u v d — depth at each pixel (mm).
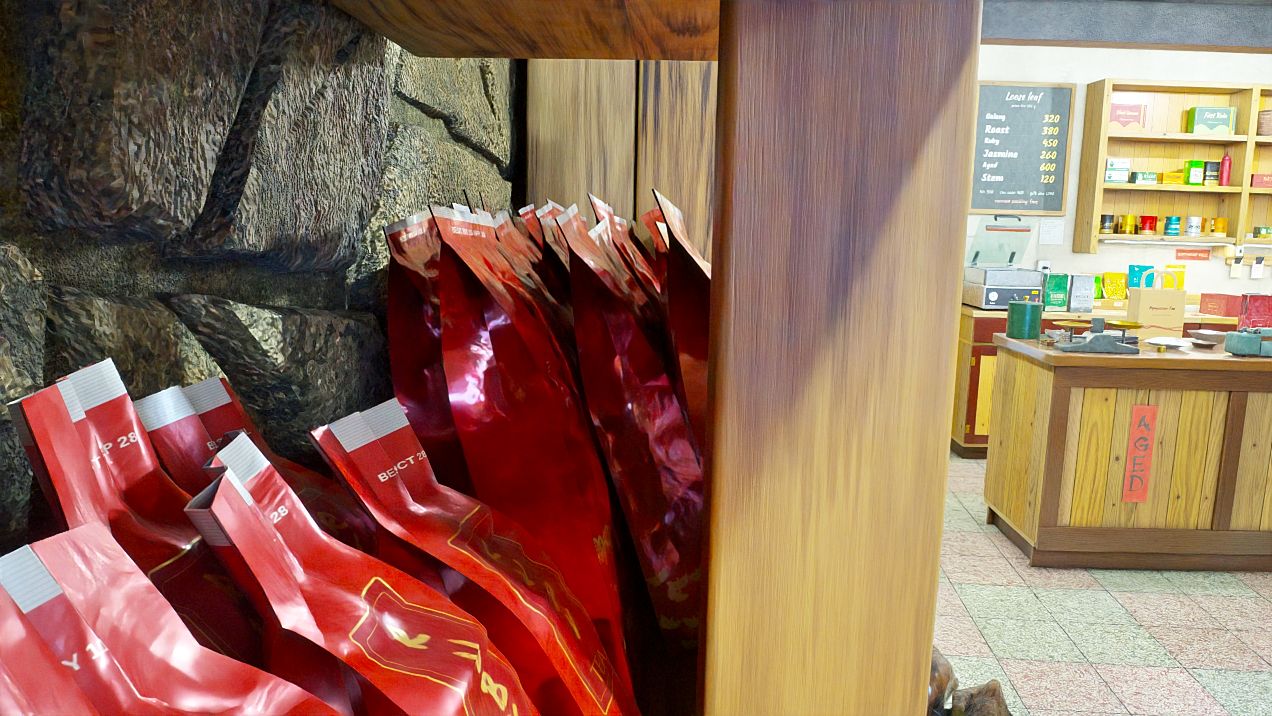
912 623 318
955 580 3411
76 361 285
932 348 302
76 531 165
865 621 319
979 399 5062
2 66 250
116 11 263
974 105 291
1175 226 5089
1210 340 3783
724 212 299
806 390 306
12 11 251
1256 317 3796
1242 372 3354
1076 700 2547
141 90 273
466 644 232
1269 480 3440
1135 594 3296
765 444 310
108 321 285
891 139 292
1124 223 5111
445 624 240
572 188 976
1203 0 5011
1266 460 3427
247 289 409
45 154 260
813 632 320
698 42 474
